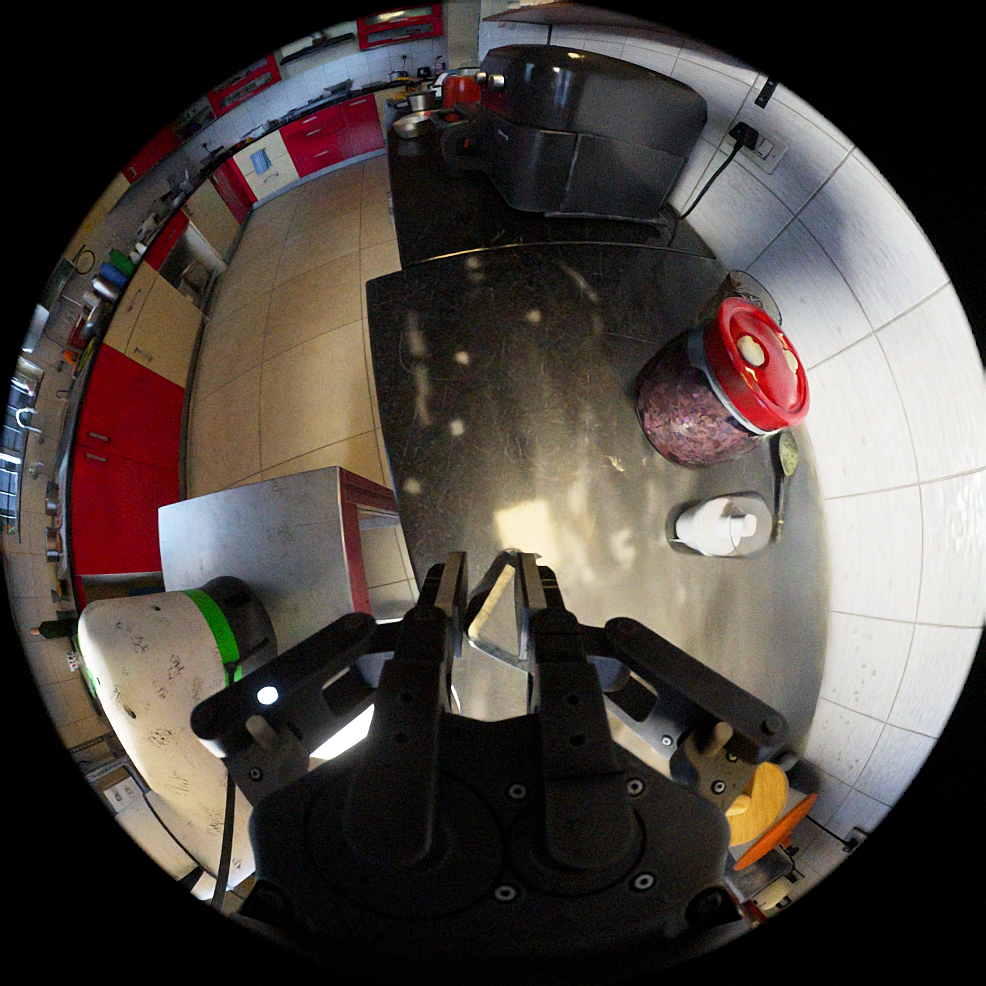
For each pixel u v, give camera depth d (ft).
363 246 4.198
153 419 2.648
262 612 0.941
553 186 0.844
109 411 1.594
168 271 2.747
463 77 0.679
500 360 0.990
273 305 4.020
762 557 0.952
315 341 3.943
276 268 4.136
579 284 1.044
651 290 1.061
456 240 1.056
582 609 0.914
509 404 0.974
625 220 1.072
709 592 0.931
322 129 2.769
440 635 0.234
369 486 1.358
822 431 0.926
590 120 0.462
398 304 1.007
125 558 1.841
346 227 4.276
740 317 0.524
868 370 0.524
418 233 1.059
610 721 0.871
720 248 1.076
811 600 0.940
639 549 0.939
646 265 1.081
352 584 1.023
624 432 0.978
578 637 0.234
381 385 0.968
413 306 1.007
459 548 0.922
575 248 1.072
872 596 0.632
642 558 0.936
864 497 0.709
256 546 0.996
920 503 0.339
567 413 0.978
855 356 0.574
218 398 3.799
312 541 1.010
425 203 1.092
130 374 1.947
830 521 0.960
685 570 0.937
